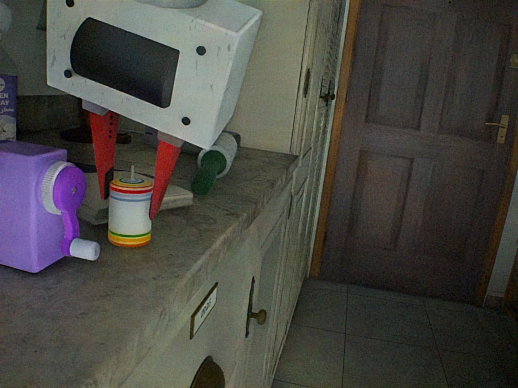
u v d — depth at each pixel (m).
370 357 1.802
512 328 2.169
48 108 0.967
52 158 0.313
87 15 0.264
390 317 2.168
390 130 2.282
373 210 2.388
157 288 0.325
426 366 1.773
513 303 2.299
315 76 1.161
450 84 2.193
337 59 2.162
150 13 0.254
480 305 2.380
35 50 0.907
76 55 0.262
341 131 2.322
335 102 2.282
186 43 0.261
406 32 2.169
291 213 1.138
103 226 0.433
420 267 2.408
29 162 0.292
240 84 0.323
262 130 1.058
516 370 1.789
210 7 0.270
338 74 2.263
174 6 0.251
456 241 2.349
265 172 0.802
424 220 2.360
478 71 2.150
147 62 0.259
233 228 0.491
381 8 2.161
